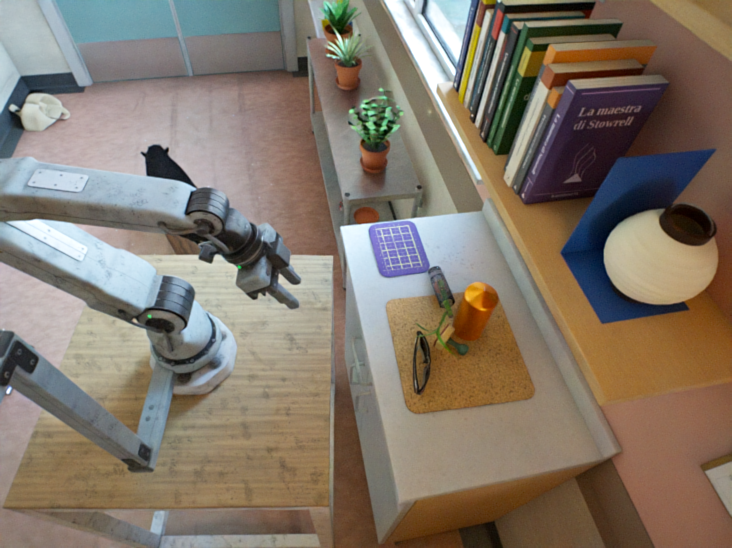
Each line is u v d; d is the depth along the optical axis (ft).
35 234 2.057
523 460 2.754
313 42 7.940
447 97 2.856
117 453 2.234
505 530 4.573
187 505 2.603
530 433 2.857
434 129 5.203
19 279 7.022
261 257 2.168
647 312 1.880
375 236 3.842
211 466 2.739
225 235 2.015
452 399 2.968
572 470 2.891
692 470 2.165
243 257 2.102
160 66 10.474
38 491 2.619
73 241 2.203
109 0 9.216
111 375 3.079
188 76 10.791
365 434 4.596
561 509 3.425
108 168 8.697
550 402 2.989
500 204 2.288
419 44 5.533
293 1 9.878
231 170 8.763
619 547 2.780
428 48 5.476
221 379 3.051
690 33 1.892
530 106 2.092
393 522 3.405
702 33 1.299
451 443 2.805
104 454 2.760
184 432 2.859
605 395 1.653
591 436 2.856
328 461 2.779
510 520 4.417
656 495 2.424
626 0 2.208
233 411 2.953
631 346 1.781
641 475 2.523
